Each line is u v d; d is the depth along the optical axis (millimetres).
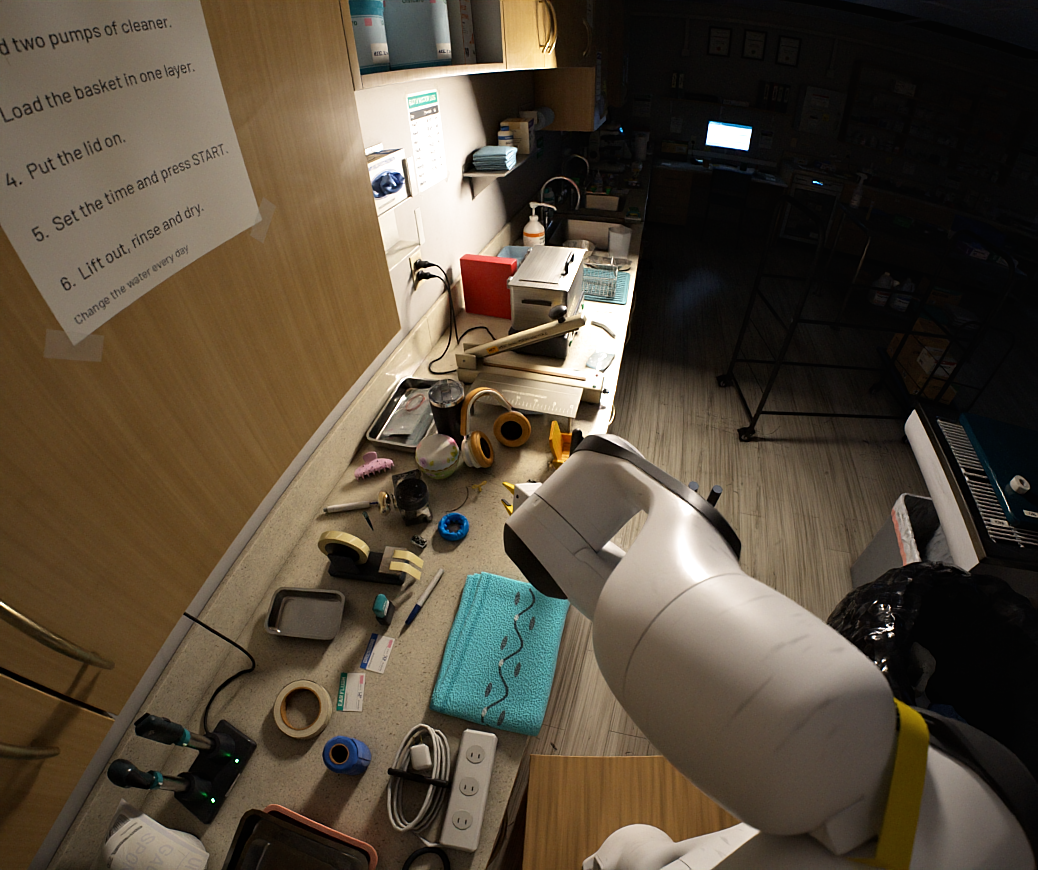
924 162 3352
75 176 198
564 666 1572
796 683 140
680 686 175
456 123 1340
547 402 1185
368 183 509
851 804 118
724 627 180
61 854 385
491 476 1097
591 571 430
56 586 231
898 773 118
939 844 96
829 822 116
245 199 342
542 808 617
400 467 1134
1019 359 2788
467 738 650
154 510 314
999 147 2954
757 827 130
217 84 273
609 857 502
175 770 602
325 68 377
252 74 300
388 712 709
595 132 3107
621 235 1837
